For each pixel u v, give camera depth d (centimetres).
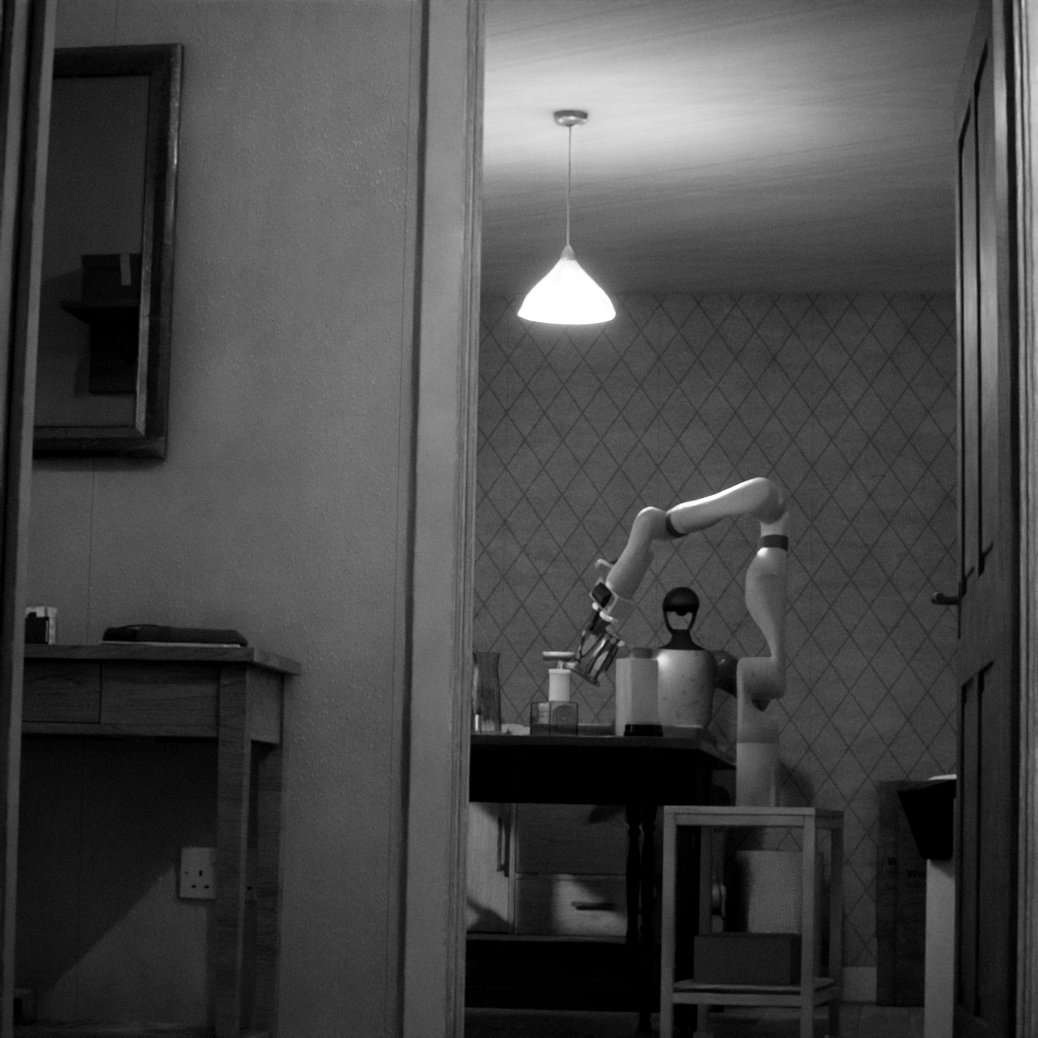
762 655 897.0
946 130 697.4
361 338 444.5
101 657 408.0
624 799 635.8
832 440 902.6
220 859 403.0
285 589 441.0
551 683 695.3
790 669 895.0
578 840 851.4
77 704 409.8
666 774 635.1
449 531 436.5
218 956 401.4
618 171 750.8
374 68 450.1
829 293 909.0
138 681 408.8
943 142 709.5
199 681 407.4
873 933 879.8
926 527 894.2
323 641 439.0
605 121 698.7
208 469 445.5
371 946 431.4
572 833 852.0
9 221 213.8
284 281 447.7
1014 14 437.8
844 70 645.9
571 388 918.2
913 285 892.2
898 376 902.0
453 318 440.9
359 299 445.4
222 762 404.7
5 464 213.4
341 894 433.2
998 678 432.3
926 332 902.4
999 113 443.9
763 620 584.8
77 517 447.9
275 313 447.2
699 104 680.1
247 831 436.8
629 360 916.4
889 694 889.0
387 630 437.6
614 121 698.5
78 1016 437.1
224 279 449.3
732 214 798.7
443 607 435.1
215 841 437.4
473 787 641.5
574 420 916.6
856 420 902.2
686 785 632.7
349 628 438.6
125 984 436.6
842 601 895.3
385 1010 429.8
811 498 901.2
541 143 722.4
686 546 905.4
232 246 449.9
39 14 218.3
